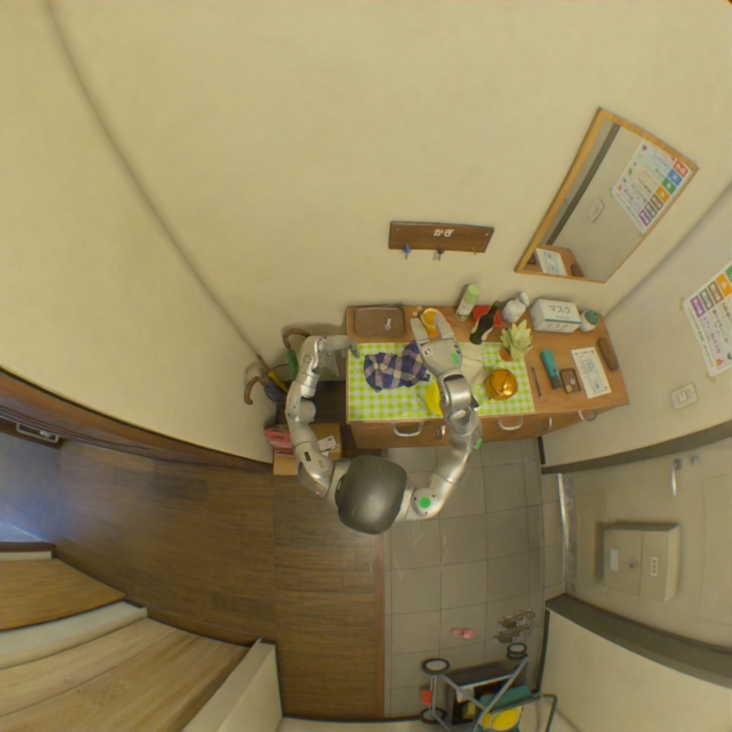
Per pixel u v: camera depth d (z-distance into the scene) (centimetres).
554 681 85.7
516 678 92.1
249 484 165.9
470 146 49.4
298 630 128.8
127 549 142.8
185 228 67.9
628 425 93.7
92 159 34.3
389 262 86.9
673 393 69.1
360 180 59.5
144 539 147.3
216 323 102.9
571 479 149.5
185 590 135.3
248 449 130.7
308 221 70.9
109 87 26.0
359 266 88.5
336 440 157.2
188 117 39.2
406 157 53.5
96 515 150.4
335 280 94.8
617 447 99.4
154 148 43.5
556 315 95.9
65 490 155.4
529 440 172.6
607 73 24.2
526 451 169.9
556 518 150.6
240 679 80.3
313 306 108.8
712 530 45.3
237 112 40.8
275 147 50.0
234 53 28.9
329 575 144.1
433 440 141.2
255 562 146.4
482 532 151.4
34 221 25.4
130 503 156.9
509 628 117.8
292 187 60.5
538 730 57.1
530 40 24.3
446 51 30.3
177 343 77.5
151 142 41.9
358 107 42.6
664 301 72.0
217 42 25.9
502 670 96.7
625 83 24.1
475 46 28.3
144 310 61.7
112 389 50.5
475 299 92.1
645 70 18.7
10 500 142.1
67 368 37.7
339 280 94.9
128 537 146.6
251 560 146.8
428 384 95.2
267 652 110.2
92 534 143.8
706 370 53.9
